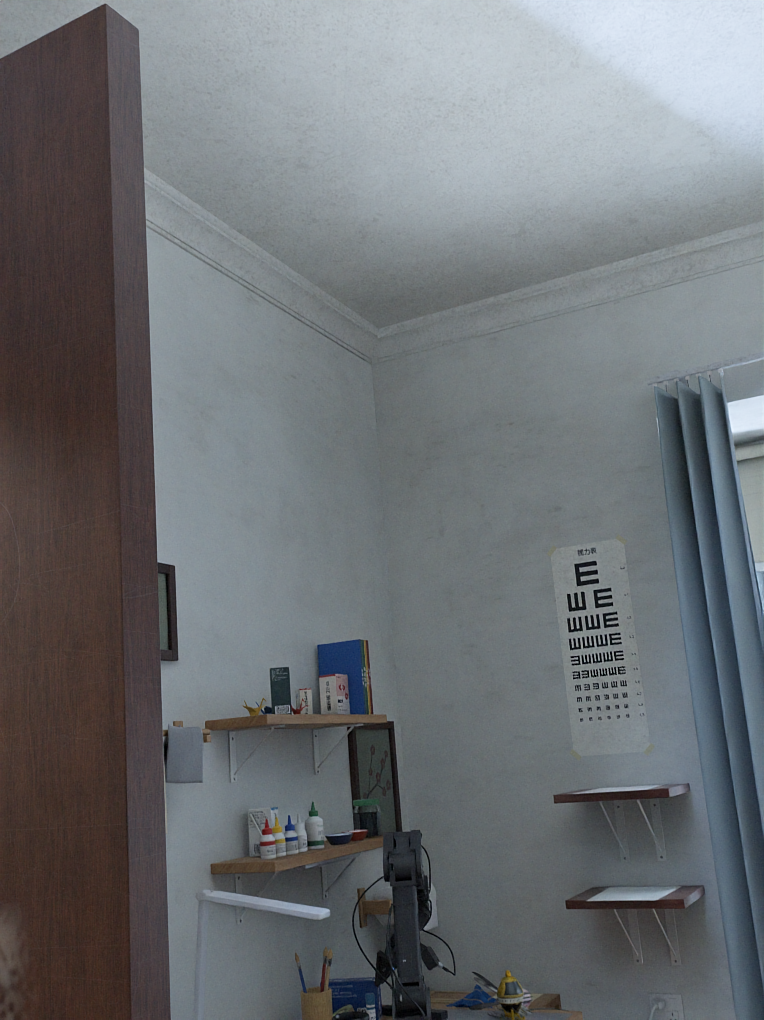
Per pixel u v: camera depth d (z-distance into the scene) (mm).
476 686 3208
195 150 2416
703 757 2732
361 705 2816
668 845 2882
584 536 3128
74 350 938
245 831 2502
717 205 2859
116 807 835
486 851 3112
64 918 843
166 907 849
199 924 2159
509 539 3235
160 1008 824
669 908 2619
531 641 3151
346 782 2952
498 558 3242
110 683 858
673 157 2606
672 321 3111
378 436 3506
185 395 2586
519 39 2130
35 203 993
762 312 2996
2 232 1010
